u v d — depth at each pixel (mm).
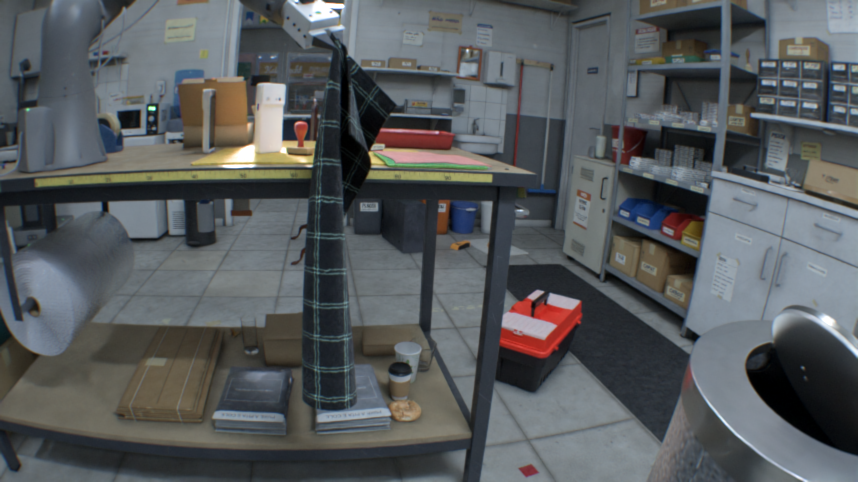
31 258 832
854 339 275
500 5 3942
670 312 2640
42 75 721
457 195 986
